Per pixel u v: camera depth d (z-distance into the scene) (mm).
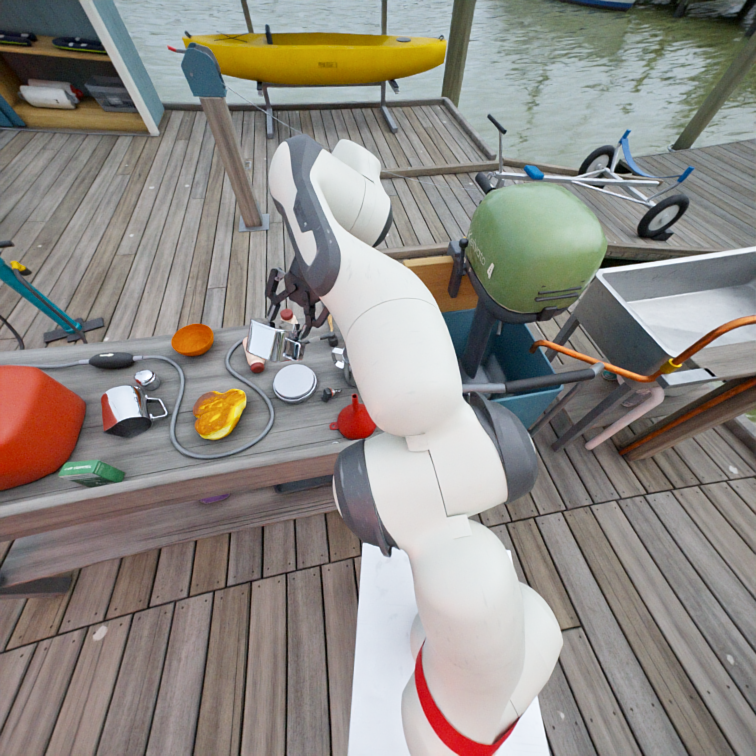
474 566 276
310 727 1138
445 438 303
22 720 1163
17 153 3376
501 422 307
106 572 1376
